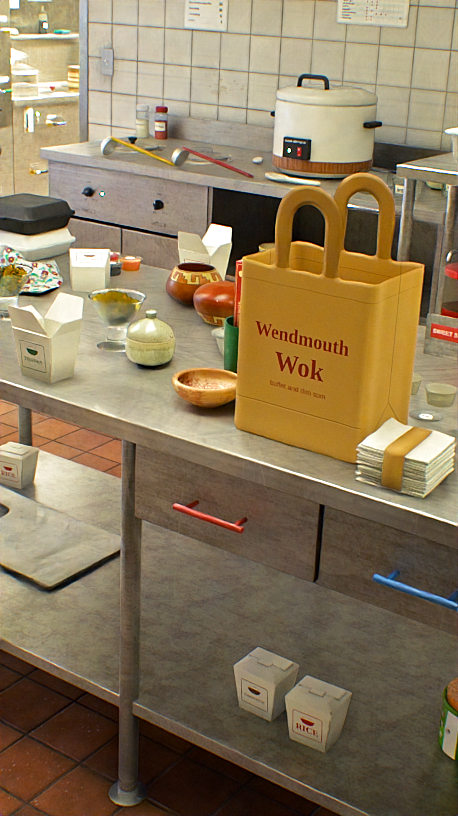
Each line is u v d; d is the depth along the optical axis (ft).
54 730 8.297
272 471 5.974
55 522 9.597
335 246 5.737
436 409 6.866
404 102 14.532
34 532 9.419
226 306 8.145
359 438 5.968
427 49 14.164
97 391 6.906
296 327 6.006
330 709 6.828
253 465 6.037
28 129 24.036
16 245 9.777
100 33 17.044
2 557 8.994
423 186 13.656
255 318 6.144
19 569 8.828
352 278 6.396
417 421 6.664
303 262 6.563
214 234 9.342
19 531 9.425
